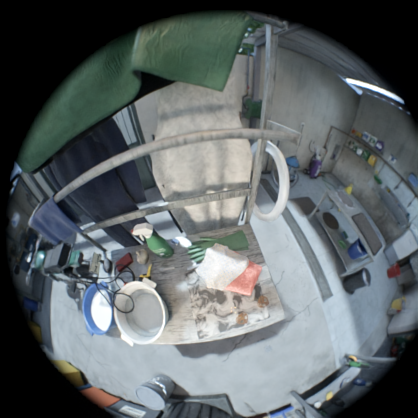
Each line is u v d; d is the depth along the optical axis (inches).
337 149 85.73
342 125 61.29
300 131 71.88
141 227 16.54
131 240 28.67
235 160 19.05
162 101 8.72
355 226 38.03
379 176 52.97
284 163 13.46
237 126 13.79
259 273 22.20
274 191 85.80
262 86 43.17
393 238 47.07
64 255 20.27
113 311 13.76
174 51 2.25
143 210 19.11
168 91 7.88
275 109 57.18
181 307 18.95
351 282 39.70
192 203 21.03
